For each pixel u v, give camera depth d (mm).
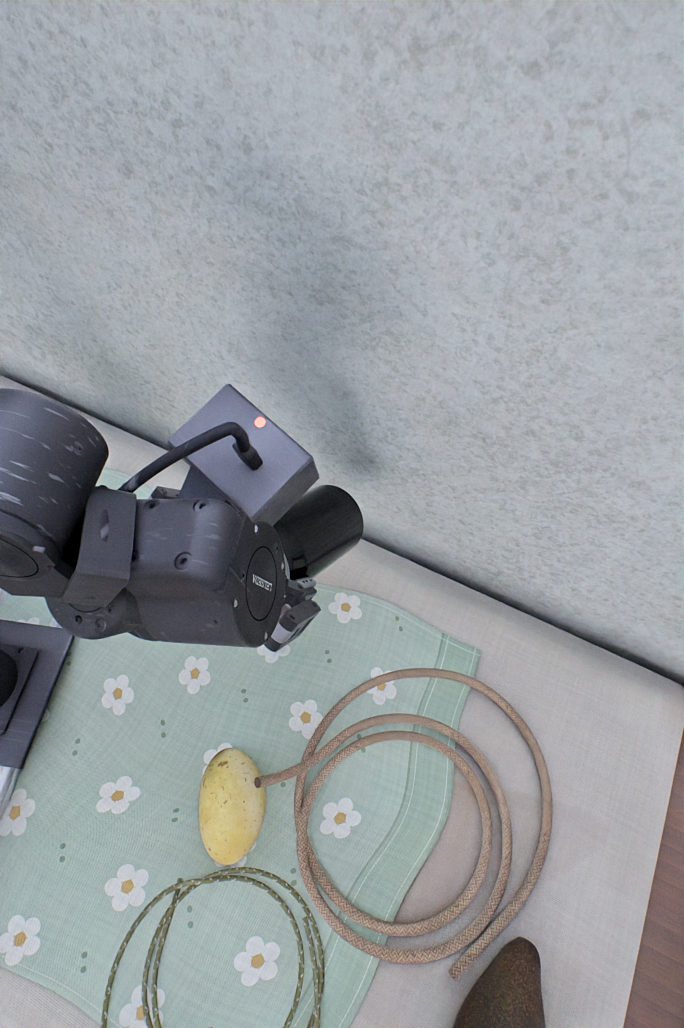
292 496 335
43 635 613
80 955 499
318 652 637
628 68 273
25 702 578
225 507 264
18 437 232
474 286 397
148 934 508
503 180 337
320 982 490
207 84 375
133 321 612
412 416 525
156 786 567
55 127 460
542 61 286
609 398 415
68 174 493
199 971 495
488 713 610
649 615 586
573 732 601
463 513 601
